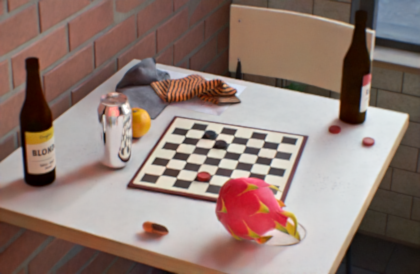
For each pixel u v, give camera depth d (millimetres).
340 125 1895
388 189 2843
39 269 2020
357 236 2933
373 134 1861
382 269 2773
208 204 1609
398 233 2885
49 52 1898
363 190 1660
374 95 2746
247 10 2338
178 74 2118
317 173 1713
